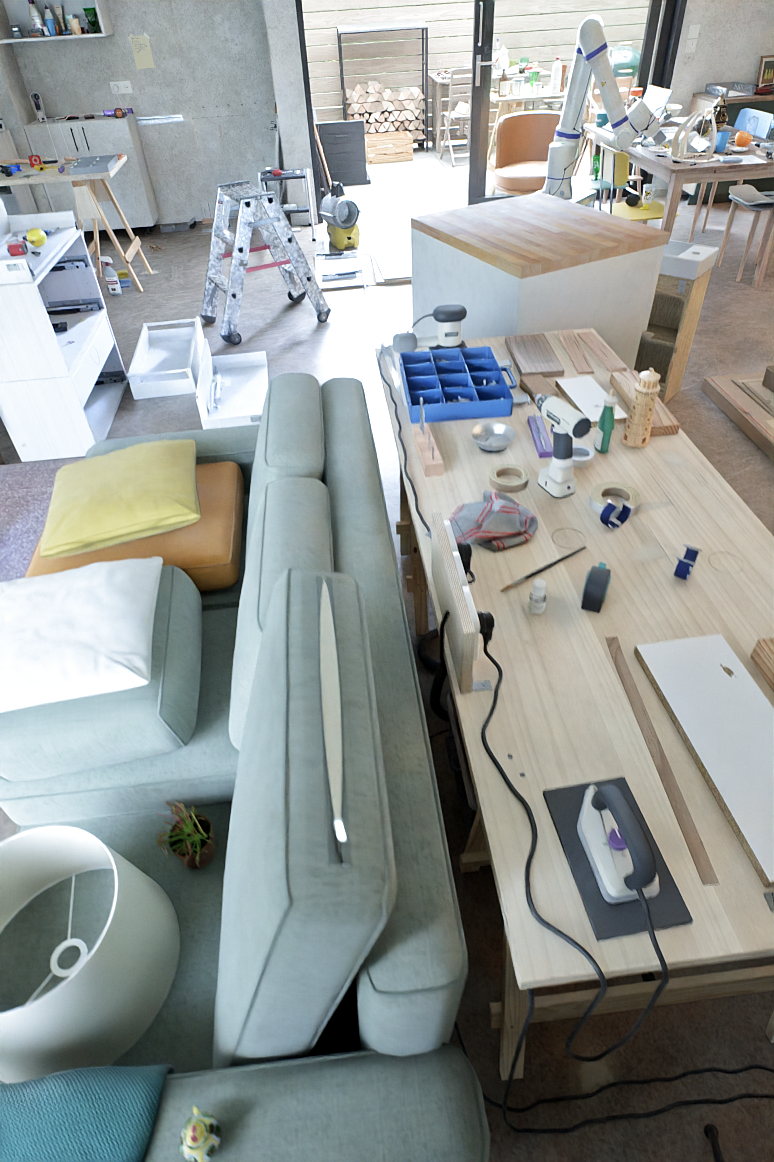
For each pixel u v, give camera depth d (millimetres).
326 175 6567
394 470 3033
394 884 691
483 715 1050
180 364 3928
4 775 1341
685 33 5461
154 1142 833
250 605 1247
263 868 691
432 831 910
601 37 3715
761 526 1362
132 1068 917
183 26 5426
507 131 5335
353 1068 889
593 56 3759
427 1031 845
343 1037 1160
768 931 801
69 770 1357
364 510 1439
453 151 8230
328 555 1315
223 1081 888
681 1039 1394
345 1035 1162
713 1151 1216
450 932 814
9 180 4356
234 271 3940
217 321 4464
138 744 1340
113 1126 837
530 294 2283
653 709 1044
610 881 816
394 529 2713
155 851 1425
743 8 5392
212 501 1910
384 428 3316
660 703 1052
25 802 1396
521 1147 1279
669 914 811
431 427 1717
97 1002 1074
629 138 3963
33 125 5435
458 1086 871
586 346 2033
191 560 1729
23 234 3188
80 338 3263
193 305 4706
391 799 937
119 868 1156
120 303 4804
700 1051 1378
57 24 5318
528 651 1144
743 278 4600
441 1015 819
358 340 4125
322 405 1851
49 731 1315
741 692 1038
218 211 4070
